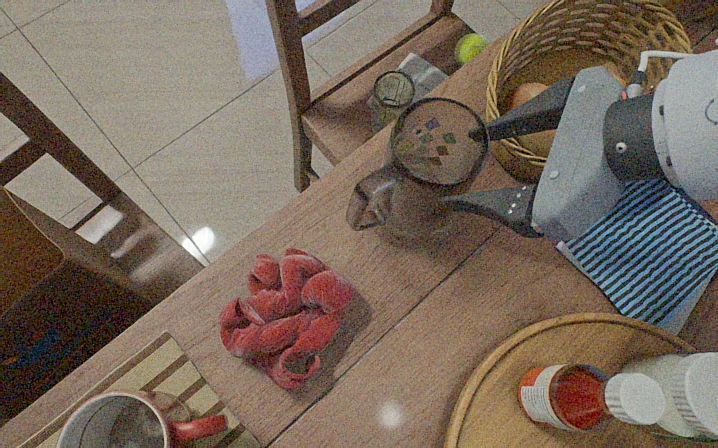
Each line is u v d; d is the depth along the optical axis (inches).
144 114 54.46
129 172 52.06
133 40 57.63
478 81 22.83
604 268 19.62
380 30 59.89
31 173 51.49
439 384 18.26
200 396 17.60
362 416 17.76
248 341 17.05
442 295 19.37
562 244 19.99
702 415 13.71
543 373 15.54
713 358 14.25
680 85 9.73
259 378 18.02
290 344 18.13
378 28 59.98
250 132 54.36
